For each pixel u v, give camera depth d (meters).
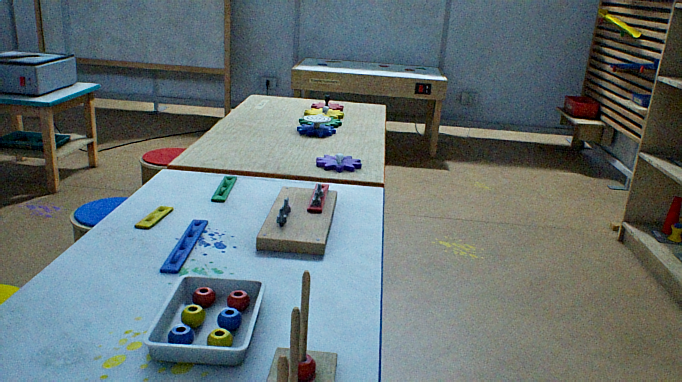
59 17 4.215
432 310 2.112
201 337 0.905
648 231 2.689
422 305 2.140
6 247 2.355
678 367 1.882
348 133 2.158
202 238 1.242
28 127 4.017
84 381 0.798
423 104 4.509
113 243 1.194
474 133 4.685
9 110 2.821
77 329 0.909
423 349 1.884
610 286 2.375
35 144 3.085
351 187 1.605
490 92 4.443
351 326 0.966
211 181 1.578
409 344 1.905
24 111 2.818
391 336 1.941
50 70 2.899
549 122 4.486
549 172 3.811
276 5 4.346
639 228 2.717
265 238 1.199
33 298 0.984
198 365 0.846
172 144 3.858
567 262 2.560
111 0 4.149
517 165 3.915
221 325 0.916
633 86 3.412
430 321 2.043
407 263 2.451
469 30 4.307
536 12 4.233
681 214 2.754
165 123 4.356
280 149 1.906
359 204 1.489
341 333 0.945
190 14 4.142
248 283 1.017
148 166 2.491
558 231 2.884
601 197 3.409
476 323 2.050
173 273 1.094
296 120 2.296
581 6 4.199
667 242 2.570
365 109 2.572
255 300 1.016
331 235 1.300
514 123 4.507
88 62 4.299
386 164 3.746
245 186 1.559
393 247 2.589
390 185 3.368
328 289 1.075
